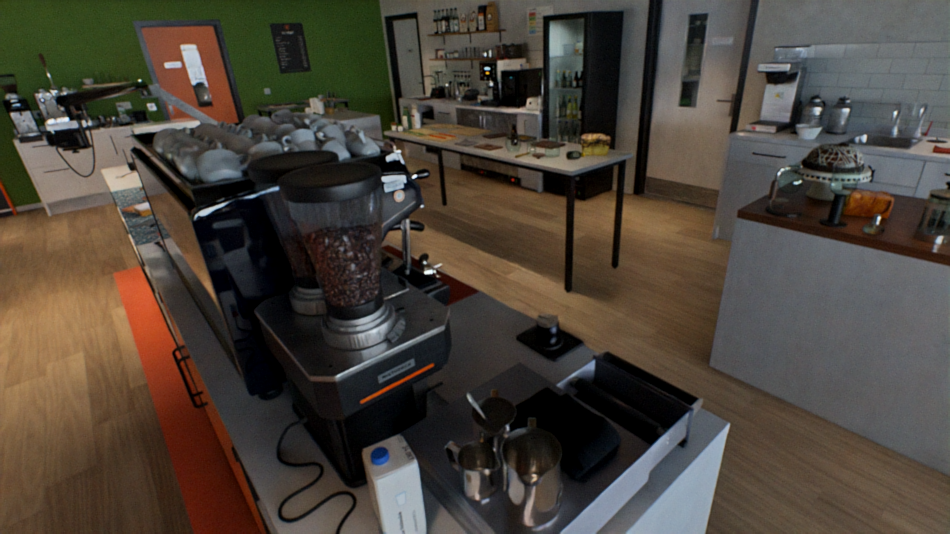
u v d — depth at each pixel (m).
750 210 2.207
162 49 6.479
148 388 2.664
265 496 0.919
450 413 0.951
